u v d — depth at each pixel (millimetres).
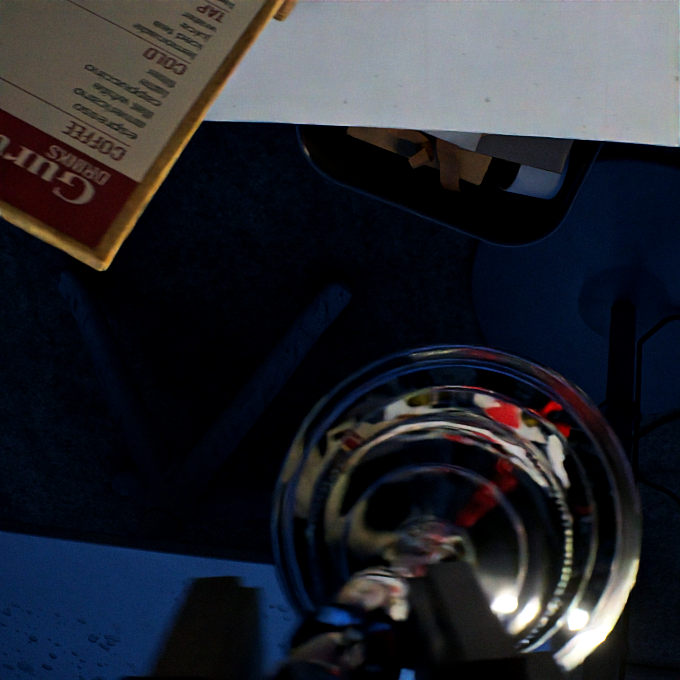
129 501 2343
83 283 1971
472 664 89
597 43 467
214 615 108
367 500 206
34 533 1292
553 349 1855
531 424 234
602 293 1747
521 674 89
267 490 1984
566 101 486
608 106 482
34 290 2063
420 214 1216
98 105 351
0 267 2049
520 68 481
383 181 1229
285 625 1282
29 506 2429
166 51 380
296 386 2061
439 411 234
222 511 1899
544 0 461
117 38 374
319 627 121
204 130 1792
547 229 1195
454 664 93
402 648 119
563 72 478
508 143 1164
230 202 1862
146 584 1294
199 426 2172
